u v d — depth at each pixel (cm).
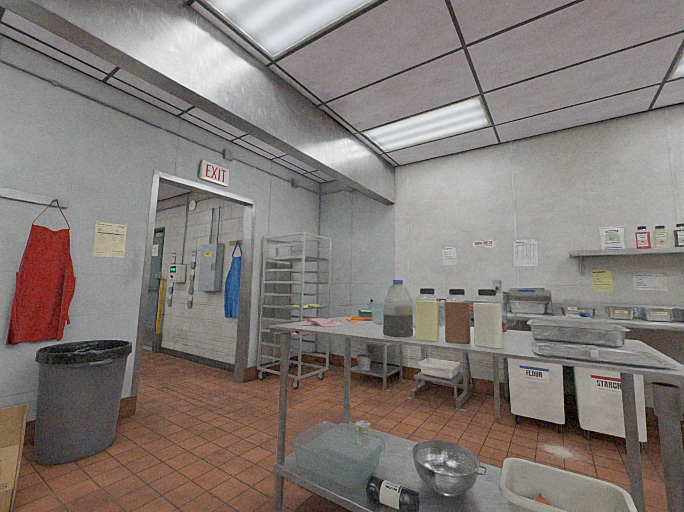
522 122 304.3
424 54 218.8
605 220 289.3
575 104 273.3
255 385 343.6
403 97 268.3
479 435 235.3
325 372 402.1
